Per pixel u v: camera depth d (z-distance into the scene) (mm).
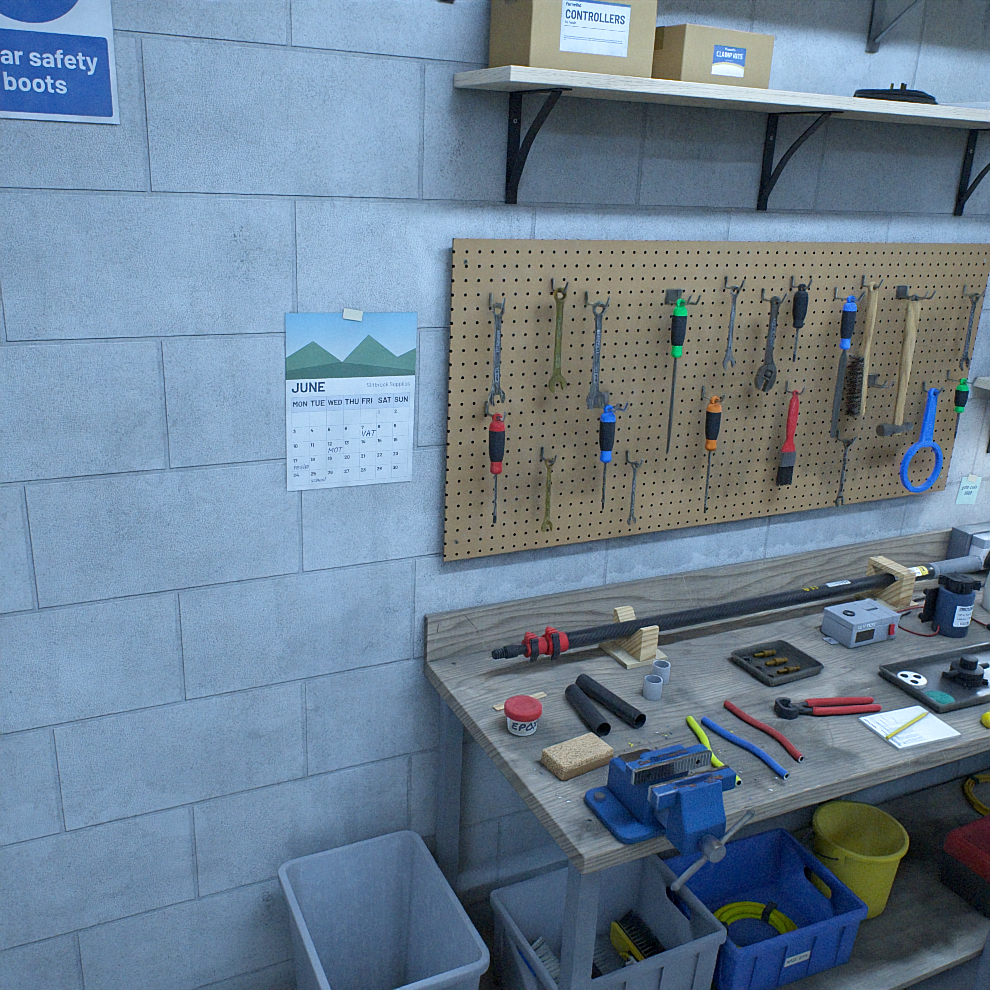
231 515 1725
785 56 1924
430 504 1893
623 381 1970
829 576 2427
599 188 1838
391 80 1611
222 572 1751
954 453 2517
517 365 1853
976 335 2379
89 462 1592
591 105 1779
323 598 1856
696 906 2042
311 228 1630
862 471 2354
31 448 1547
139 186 1497
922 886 2438
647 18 1553
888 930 2290
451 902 1861
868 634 2131
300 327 1672
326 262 1658
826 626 2175
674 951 1910
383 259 1700
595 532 2060
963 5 2076
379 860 2027
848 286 2151
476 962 1721
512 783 1655
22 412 1525
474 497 1903
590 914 1566
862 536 2463
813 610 2302
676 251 1928
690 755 1489
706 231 1973
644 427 2029
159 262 1543
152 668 1751
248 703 1857
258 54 1512
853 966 2181
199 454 1667
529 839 2289
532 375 1874
